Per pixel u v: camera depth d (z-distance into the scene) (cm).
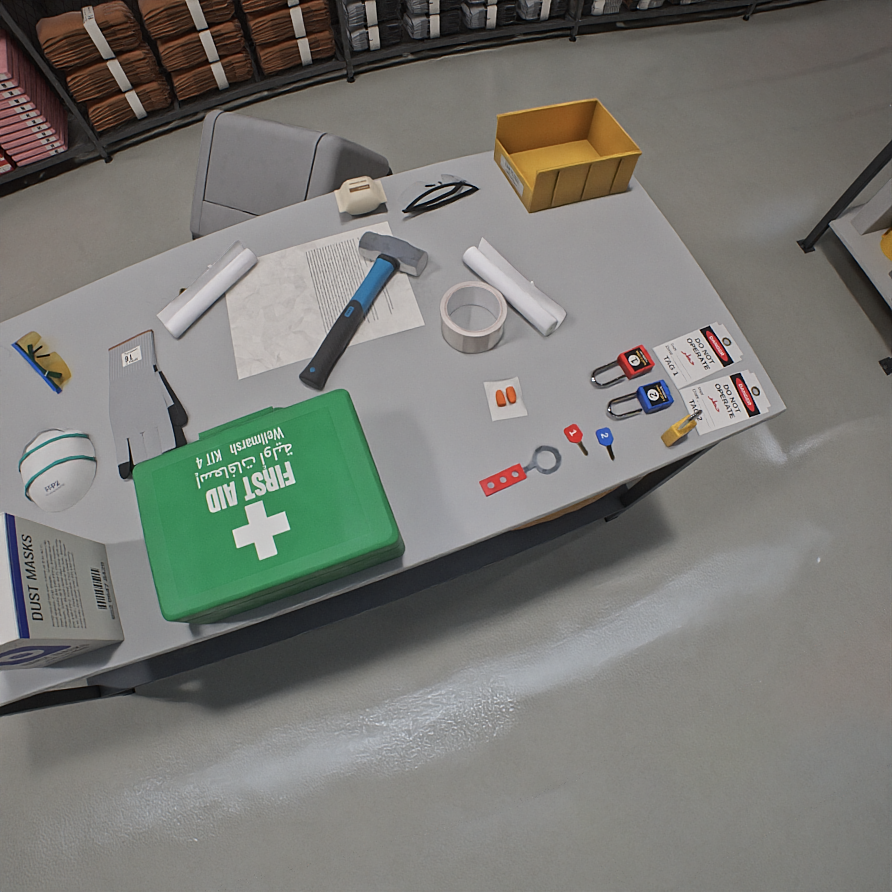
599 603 148.1
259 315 80.1
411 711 138.1
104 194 201.4
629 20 248.8
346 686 140.1
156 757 131.2
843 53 245.8
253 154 98.8
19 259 190.2
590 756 133.7
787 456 163.2
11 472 71.3
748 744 133.4
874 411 169.4
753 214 199.1
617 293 82.1
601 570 151.2
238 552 57.3
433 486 71.5
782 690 138.4
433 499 70.9
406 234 85.5
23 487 70.6
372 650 143.5
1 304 182.5
